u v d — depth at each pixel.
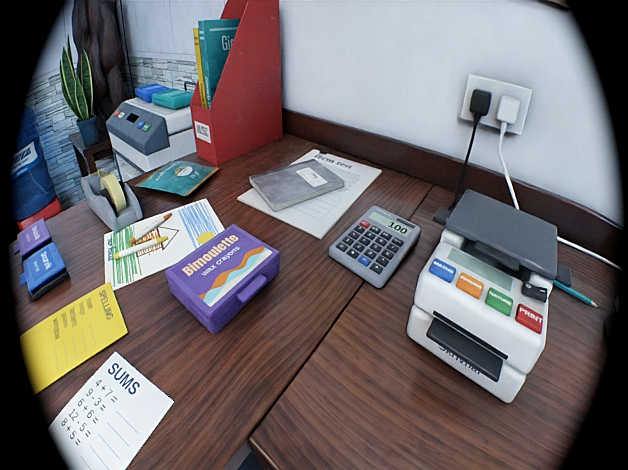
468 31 0.503
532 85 0.464
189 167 0.617
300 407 0.270
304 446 0.244
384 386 0.287
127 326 0.330
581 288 0.391
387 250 0.426
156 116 0.779
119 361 0.292
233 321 0.345
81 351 0.294
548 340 0.324
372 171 0.678
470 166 0.574
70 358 0.285
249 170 0.673
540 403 0.264
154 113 0.800
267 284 0.393
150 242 0.441
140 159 0.789
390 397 0.279
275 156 0.742
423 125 0.626
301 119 0.824
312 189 0.576
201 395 0.274
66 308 0.338
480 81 0.497
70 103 1.095
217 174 0.653
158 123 0.754
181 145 0.829
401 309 0.365
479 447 0.239
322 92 0.766
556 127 0.460
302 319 0.350
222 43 0.642
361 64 0.668
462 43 0.517
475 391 0.281
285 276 0.406
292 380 0.295
